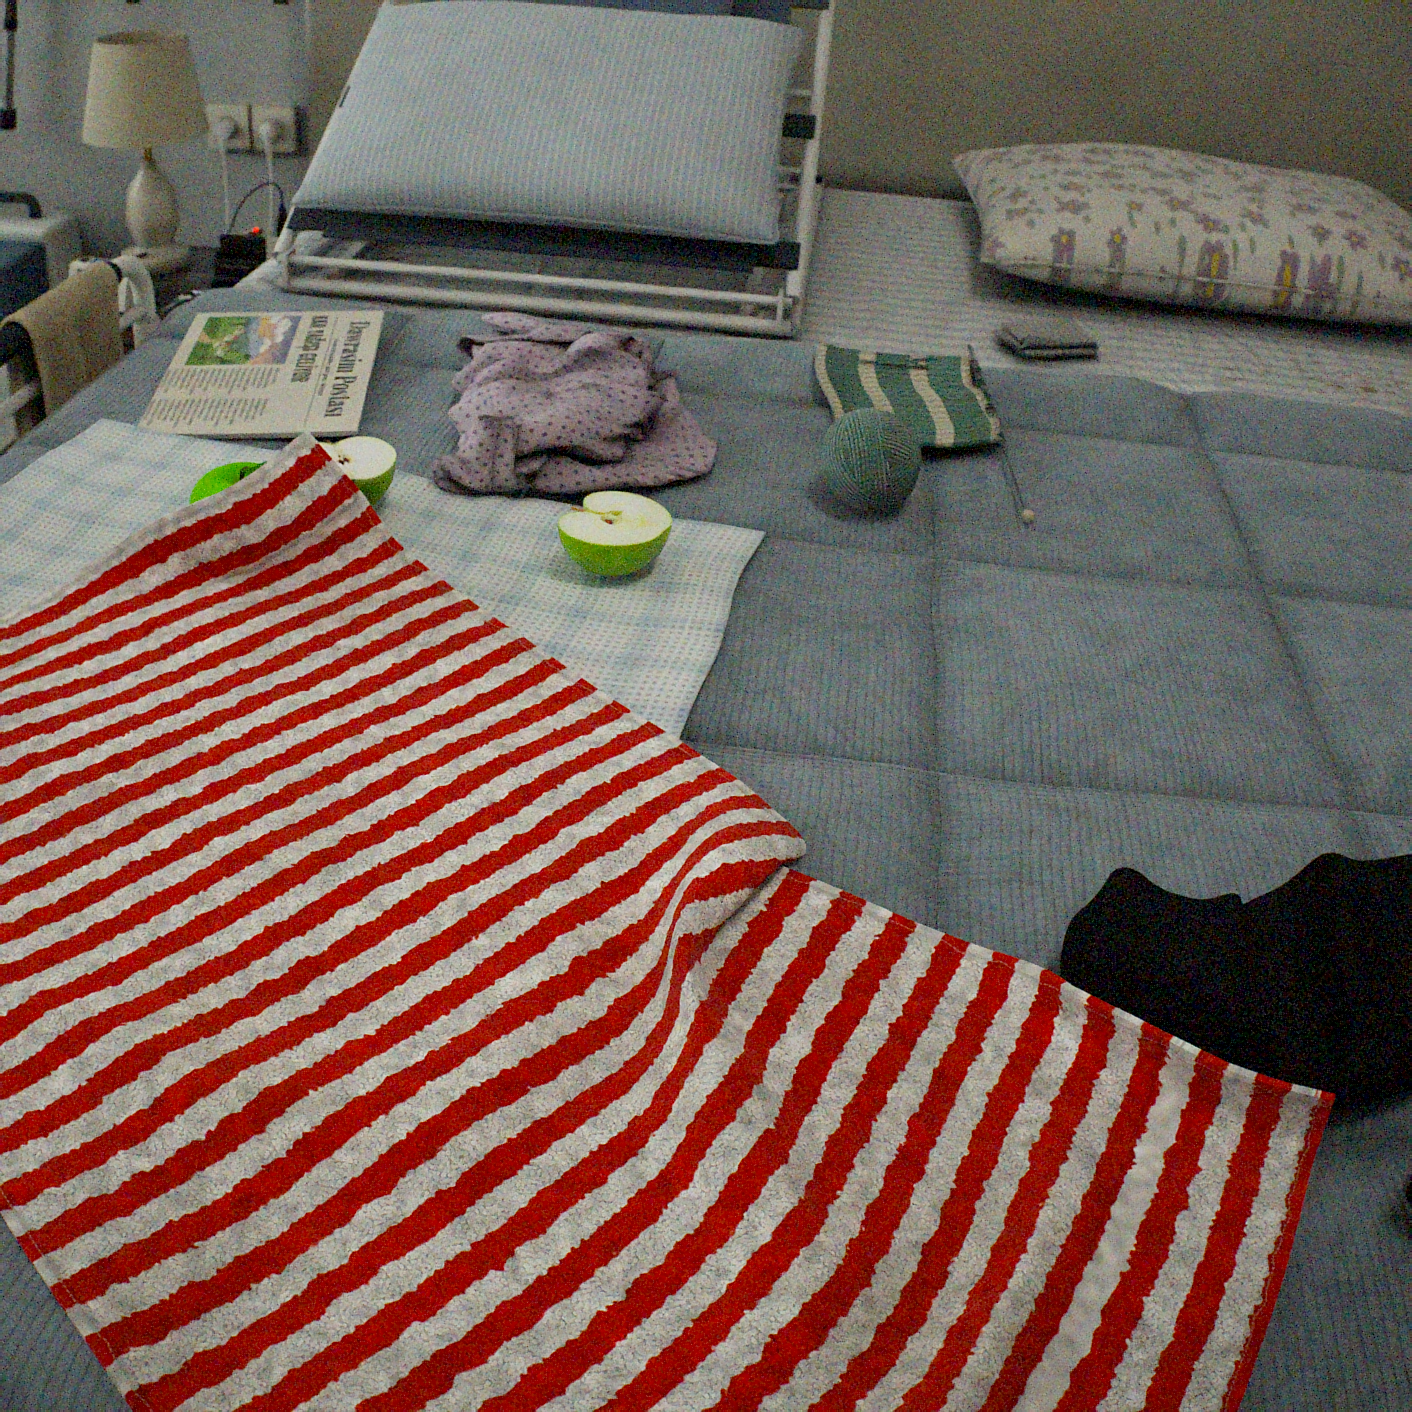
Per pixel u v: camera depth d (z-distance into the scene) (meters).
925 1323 0.505
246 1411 0.460
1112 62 1.983
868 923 0.714
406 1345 0.491
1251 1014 0.584
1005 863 0.763
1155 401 1.345
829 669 0.935
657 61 1.569
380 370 1.402
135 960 0.668
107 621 0.939
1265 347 1.560
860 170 2.136
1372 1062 0.586
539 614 0.976
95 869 0.726
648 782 0.803
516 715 0.869
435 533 1.079
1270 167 1.993
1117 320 1.618
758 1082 0.598
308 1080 0.602
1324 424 1.309
